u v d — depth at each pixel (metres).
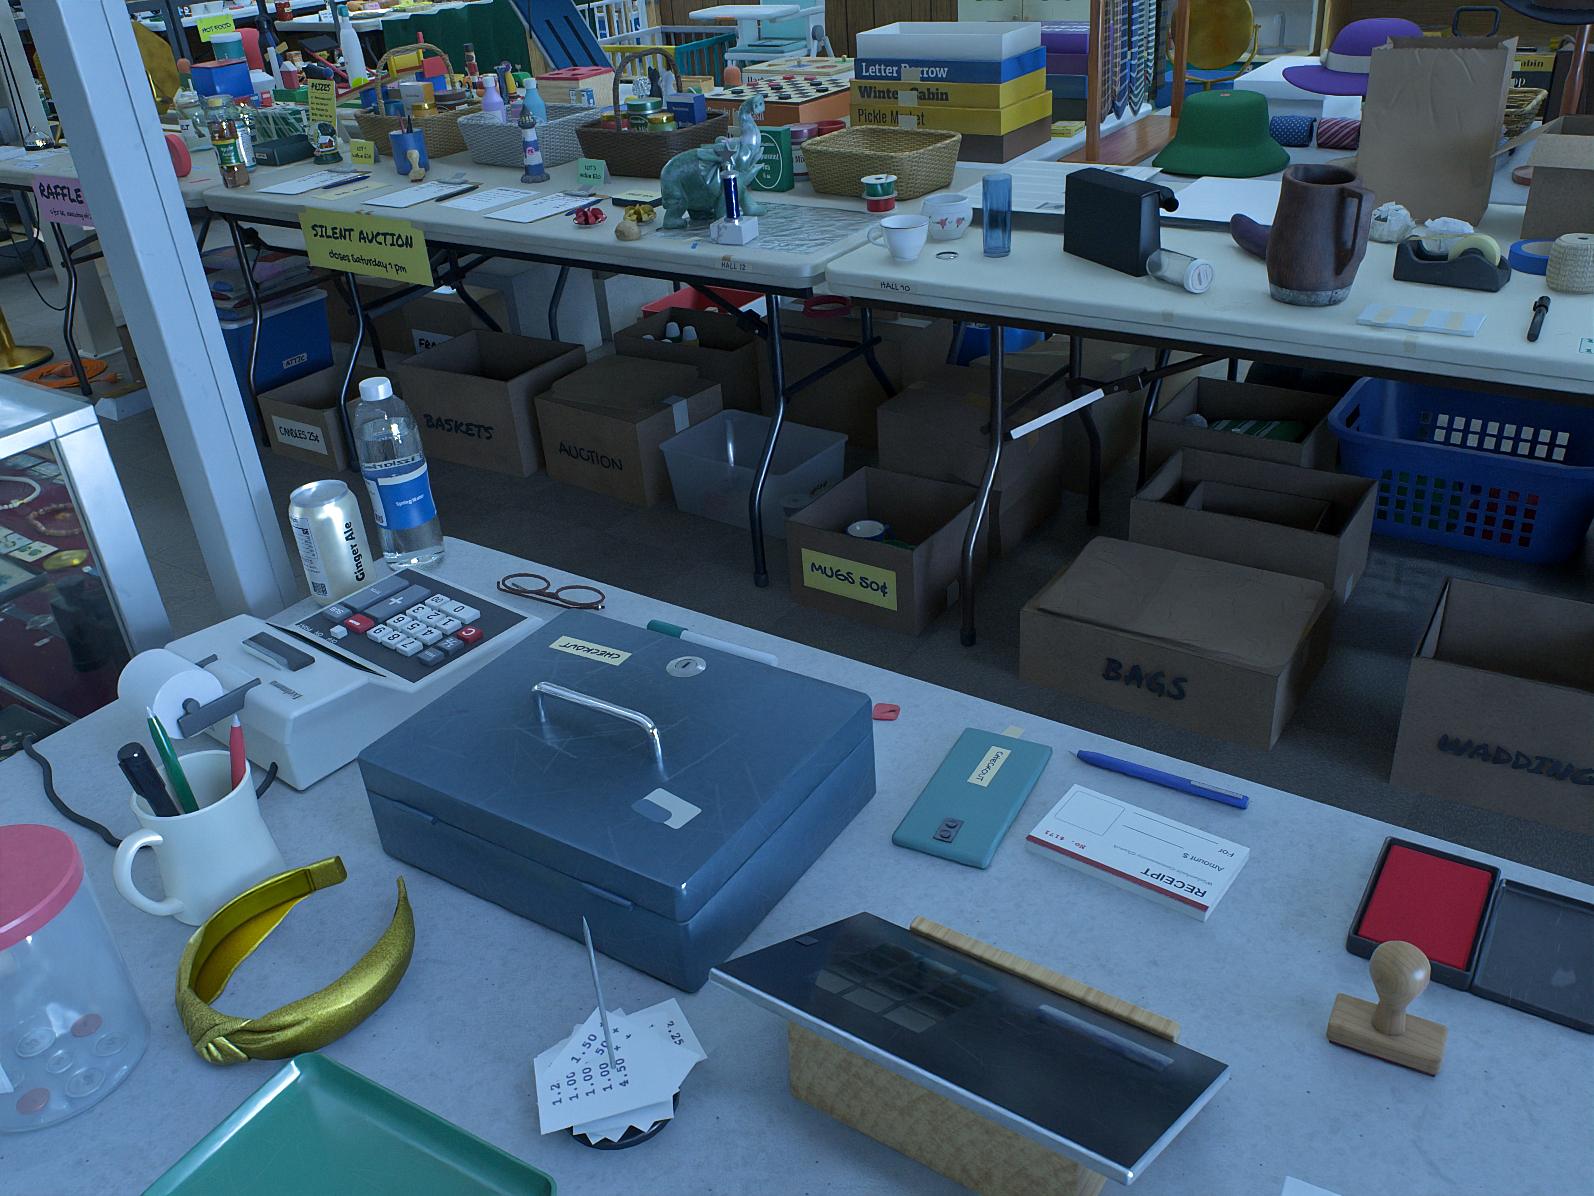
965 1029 0.734
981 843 0.956
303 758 1.074
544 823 0.882
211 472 1.298
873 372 3.040
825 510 2.809
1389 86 2.190
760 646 1.231
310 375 3.771
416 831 0.965
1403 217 2.152
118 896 0.991
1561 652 2.166
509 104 3.430
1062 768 1.040
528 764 0.941
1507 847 1.989
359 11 7.082
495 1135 0.779
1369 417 3.007
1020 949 0.877
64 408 1.275
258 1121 0.795
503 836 0.901
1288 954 0.856
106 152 1.148
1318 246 1.884
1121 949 0.870
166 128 4.201
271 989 0.896
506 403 3.361
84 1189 0.768
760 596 2.818
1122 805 0.980
